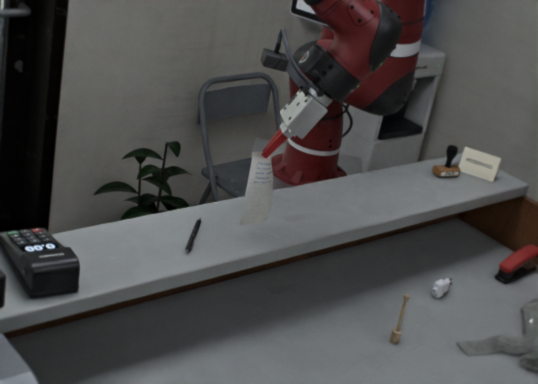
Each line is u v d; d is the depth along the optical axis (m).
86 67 3.056
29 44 3.007
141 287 1.508
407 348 1.782
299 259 2.022
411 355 1.762
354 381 1.653
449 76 3.688
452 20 3.635
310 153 2.284
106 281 1.489
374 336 1.799
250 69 3.545
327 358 1.703
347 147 3.629
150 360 1.600
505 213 2.265
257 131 3.722
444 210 2.016
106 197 3.361
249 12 3.413
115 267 1.533
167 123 3.394
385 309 1.899
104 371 1.549
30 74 3.051
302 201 1.899
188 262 1.591
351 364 1.699
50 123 3.047
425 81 3.649
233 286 1.873
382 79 2.034
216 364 1.624
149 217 1.714
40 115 3.050
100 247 1.583
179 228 1.697
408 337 1.818
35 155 3.122
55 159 3.139
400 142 3.630
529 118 3.429
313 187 1.972
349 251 2.103
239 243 1.687
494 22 3.485
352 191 1.990
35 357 1.549
